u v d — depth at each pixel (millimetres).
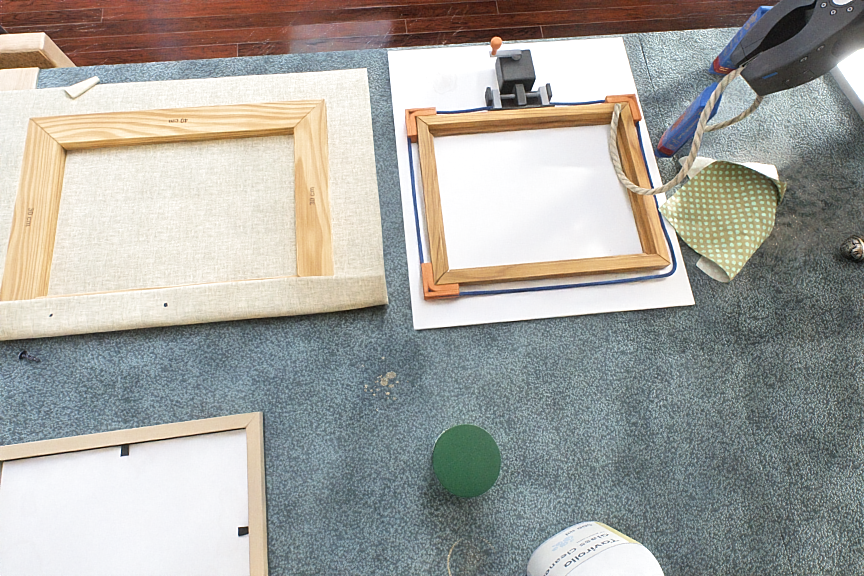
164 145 659
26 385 561
